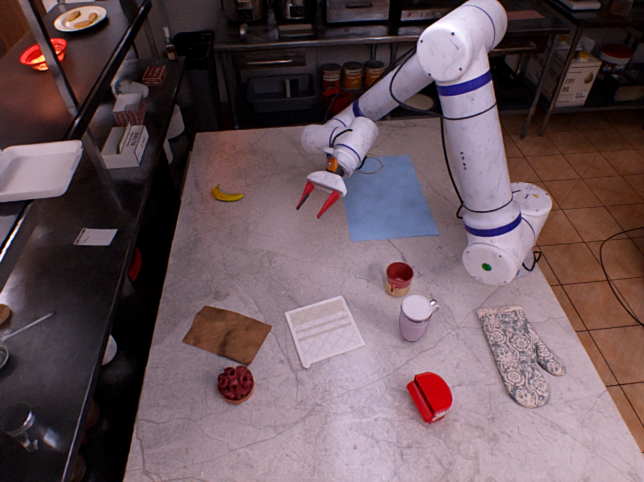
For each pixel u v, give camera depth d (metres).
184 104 2.815
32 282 1.408
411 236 1.640
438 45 0.989
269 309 1.426
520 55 3.724
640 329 2.278
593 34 3.714
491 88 1.056
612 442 1.111
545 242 2.730
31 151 1.297
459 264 1.544
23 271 1.441
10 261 1.057
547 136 3.562
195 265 1.564
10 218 1.120
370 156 2.006
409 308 1.249
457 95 1.048
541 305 1.414
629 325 2.299
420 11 2.902
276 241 1.640
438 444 1.120
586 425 1.143
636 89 3.386
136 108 2.049
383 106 1.403
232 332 1.357
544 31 2.867
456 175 1.897
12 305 1.344
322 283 1.496
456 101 1.058
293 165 1.969
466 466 1.082
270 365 1.286
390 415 1.176
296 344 1.326
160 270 1.949
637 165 3.267
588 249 2.681
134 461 1.104
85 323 1.294
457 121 1.088
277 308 1.428
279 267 1.550
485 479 1.060
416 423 1.159
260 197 1.819
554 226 2.828
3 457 1.029
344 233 1.662
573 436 1.125
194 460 1.104
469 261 1.307
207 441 1.137
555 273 2.555
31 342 1.251
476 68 1.012
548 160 3.328
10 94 1.601
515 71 3.833
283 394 1.223
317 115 3.308
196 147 2.085
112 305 1.342
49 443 1.051
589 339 2.244
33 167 1.268
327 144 1.448
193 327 1.379
